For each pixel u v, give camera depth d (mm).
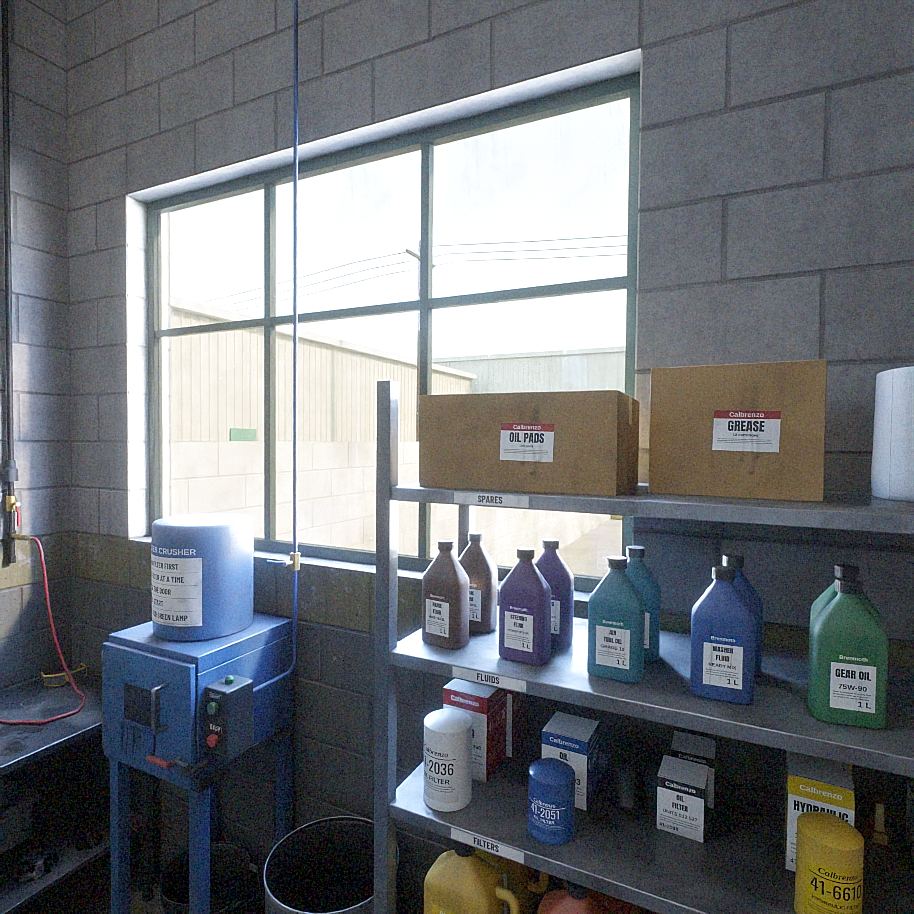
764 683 1099
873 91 1213
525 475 1144
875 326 1220
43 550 2429
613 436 1072
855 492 1206
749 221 1321
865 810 1246
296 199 1832
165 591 1706
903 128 1192
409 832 1777
